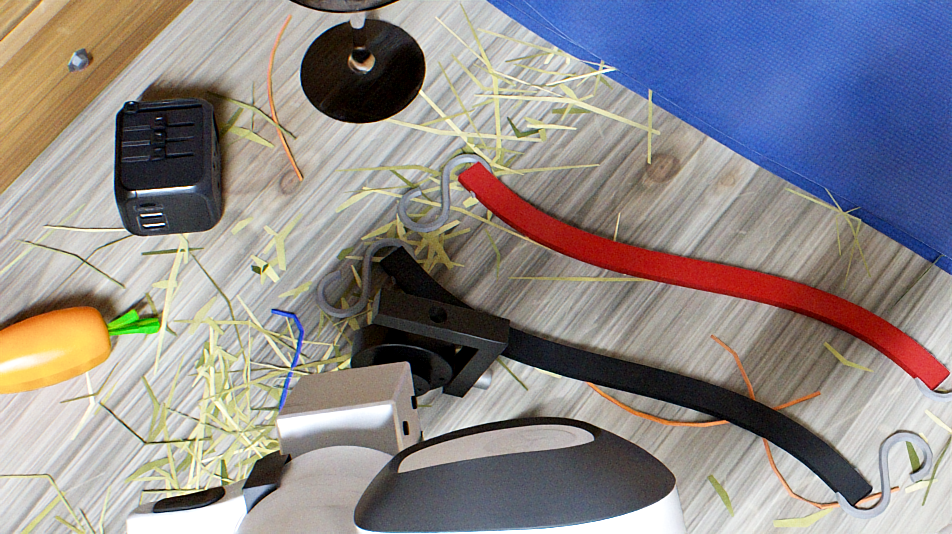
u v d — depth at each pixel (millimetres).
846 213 1261
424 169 1223
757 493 1167
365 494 675
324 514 676
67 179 1176
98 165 1185
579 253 1209
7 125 1127
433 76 1256
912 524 1176
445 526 649
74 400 1114
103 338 1102
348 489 720
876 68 1311
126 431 1111
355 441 798
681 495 1158
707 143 1269
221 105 1219
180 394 1128
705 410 1179
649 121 1267
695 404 1178
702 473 1166
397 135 1232
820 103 1289
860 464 1187
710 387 1184
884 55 1317
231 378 1139
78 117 1197
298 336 1158
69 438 1103
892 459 1192
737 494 1164
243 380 1139
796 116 1280
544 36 1282
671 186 1250
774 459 1179
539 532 649
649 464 686
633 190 1244
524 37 1281
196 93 1220
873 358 1221
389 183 1215
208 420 1124
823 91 1294
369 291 1176
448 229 1208
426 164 1226
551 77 1271
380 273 1187
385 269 1183
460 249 1204
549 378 1176
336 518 673
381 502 658
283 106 1227
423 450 695
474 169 1222
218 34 1242
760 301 1220
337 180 1210
